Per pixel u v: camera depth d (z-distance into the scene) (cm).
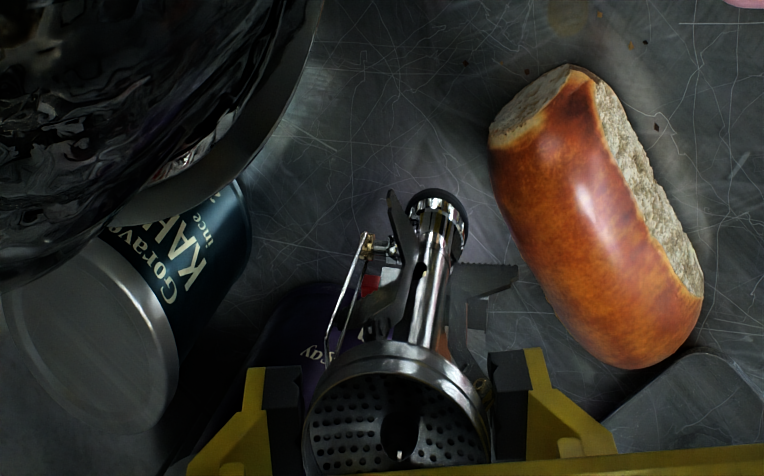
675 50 42.3
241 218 56.0
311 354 52.4
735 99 42.3
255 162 54.6
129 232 49.4
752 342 47.7
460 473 19.7
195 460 21.4
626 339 43.9
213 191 38.0
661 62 42.8
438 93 47.9
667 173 45.2
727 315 47.6
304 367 51.7
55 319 50.4
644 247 42.3
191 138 38.8
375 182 52.0
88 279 47.9
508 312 52.7
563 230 42.0
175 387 50.5
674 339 44.4
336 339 53.4
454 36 46.1
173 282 50.1
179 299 50.4
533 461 20.0
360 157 51.6
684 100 43.2
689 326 44.7
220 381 65.6
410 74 48.0
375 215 53.1
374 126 50.3
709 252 46.3
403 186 51.4
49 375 52.9
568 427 21.9
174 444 61.2
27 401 56.7
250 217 56.8
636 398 51.9
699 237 46.1
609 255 42.1
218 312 61.8
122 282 46.9
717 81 42.2
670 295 43.2
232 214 55.2
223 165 37.2
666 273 42.9
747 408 49.5
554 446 22.6
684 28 41.7
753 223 44.7
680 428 51.8
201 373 64.9
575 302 43.7
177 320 50.3
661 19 41.9
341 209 53.8
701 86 42.6
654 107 43.9
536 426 23.1
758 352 47.9
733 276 46.4
